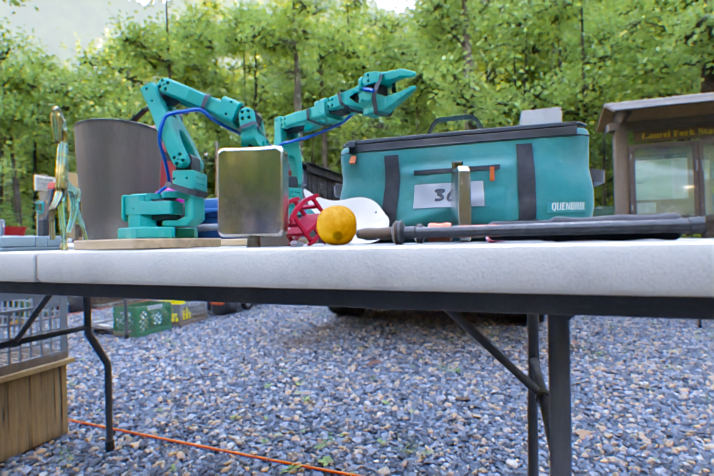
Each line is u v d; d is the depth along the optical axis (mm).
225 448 1479
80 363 2584
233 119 610
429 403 1861
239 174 557
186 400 1946
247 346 2923
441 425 1630
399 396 1956
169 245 591
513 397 1893
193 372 2386
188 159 613
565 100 14898
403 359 2544
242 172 557
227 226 557
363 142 855
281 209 547
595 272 351
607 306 403
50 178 4872
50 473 1329
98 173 936
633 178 4974
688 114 5138
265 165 553
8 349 1423
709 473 1241
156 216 631
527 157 759
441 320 3739
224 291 558
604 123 5482
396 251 412
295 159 853
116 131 930
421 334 3205
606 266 348
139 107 18439
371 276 420
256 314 4276
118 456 1437
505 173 758
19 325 1459
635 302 395
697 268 326
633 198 4974
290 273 451
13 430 1429
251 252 470
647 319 3560
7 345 1166
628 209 5052
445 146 807
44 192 4813
